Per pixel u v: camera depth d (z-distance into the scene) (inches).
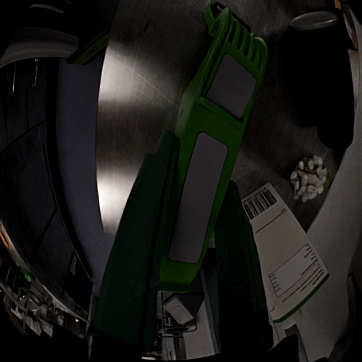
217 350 37.41
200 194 3.60
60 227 39.22
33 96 14.58
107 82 4.92
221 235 3.46
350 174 6.54
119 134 6.24
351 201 6.15
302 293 3.67
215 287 56.52
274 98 6.51
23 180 16.74
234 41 2.52
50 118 28.34
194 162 3.43
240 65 2.76
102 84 4.88
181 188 3.42
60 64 21.58
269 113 6.94
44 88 18.42
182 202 3.44
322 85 4.11
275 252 5.95
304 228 11.92
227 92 3.10
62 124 31.29
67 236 45.14
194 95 3.11
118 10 3.26
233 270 2.57
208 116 3.29
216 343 40.10
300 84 6.08
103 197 7.70
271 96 6.44
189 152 3.36
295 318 3.34
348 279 3.84
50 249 29.57
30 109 14.82
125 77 5.05
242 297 2.05
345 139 4.44
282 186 10.06
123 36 4.06
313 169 7.18
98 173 6.91
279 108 6.84
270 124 7.28
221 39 2.55
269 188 8.95
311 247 4.77
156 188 1.99
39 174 25.19
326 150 9.43
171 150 2.88
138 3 3.35
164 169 2.35
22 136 13.76
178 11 3.94
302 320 7.85
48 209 31.26
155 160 2.34
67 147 35.50
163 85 5.61
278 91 6.31
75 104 30.20
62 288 32.62
